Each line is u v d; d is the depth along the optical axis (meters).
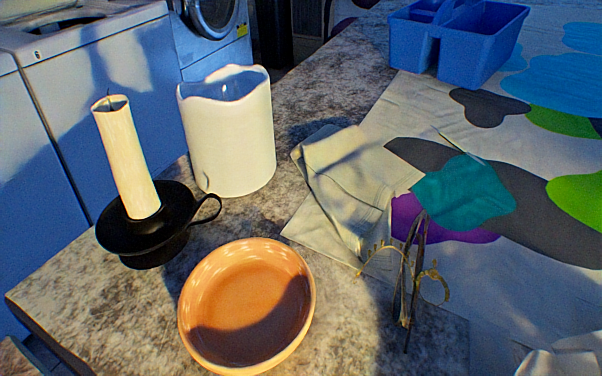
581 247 0.455
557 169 0.576
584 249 0.452
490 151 0.623
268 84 0.530
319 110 0.772
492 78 0.848
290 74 0.929
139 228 0.458
